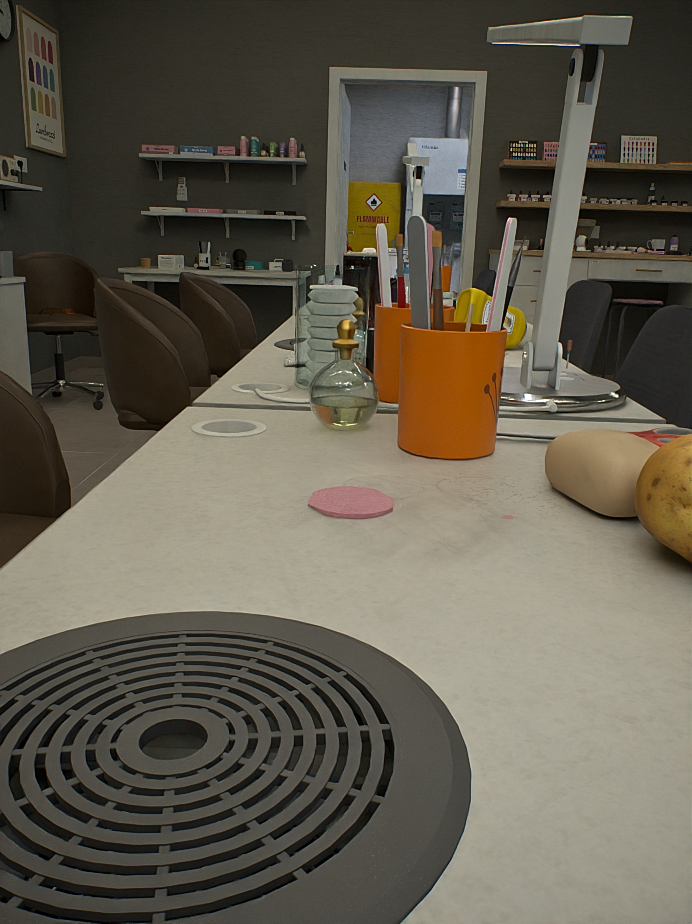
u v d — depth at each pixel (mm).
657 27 5144
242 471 563
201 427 685
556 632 340
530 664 313
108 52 5294
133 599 358
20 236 4787
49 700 273
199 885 198
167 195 5529
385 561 410
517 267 607
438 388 594
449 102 8382
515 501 515
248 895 196
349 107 6184
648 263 4969
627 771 250
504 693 292
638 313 5639
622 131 5319
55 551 409
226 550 418
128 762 241
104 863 202
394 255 3052
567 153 729
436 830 217
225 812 223
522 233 5518
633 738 267
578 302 2391
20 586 367
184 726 265
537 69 5234
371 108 8760
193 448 620
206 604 355
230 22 5220
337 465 586
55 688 282
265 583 379
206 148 5262
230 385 897
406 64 5253
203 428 694
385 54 5241
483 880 205
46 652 303
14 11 4596
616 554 430
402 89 8697
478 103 5290
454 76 5251
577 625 347
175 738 368
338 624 341
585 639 334
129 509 476
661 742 265
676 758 257
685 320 1287
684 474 384
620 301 5050
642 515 407
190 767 240
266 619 336
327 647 314
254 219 5553
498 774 246
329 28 5210
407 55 5238
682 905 199
